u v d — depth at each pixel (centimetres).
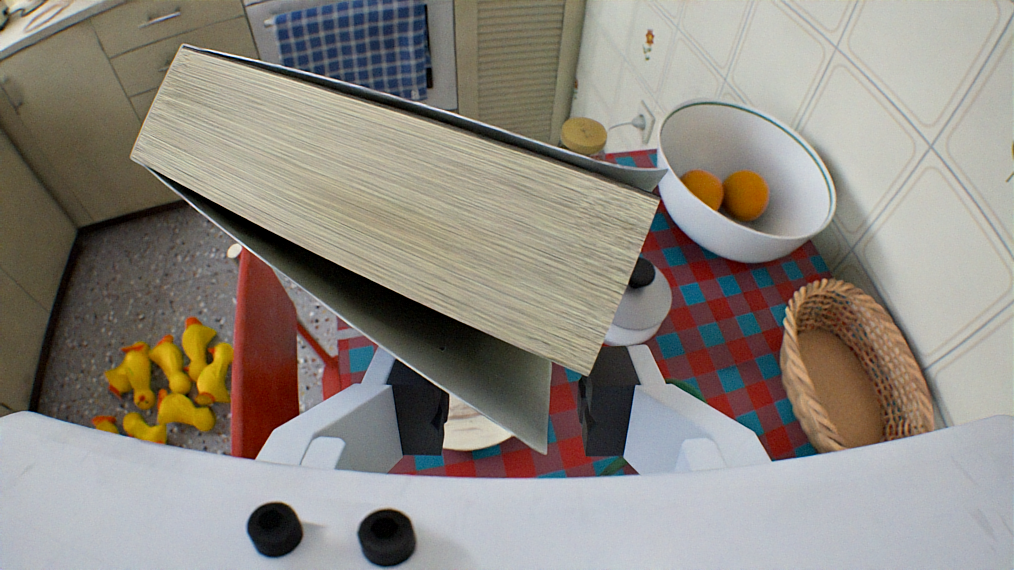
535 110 165.1
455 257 7.8
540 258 7.7
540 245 7.7
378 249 7.9
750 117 63.5
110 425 108.9
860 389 50.2
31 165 116.9
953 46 34.3
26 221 114.3
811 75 58.4
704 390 51.2
